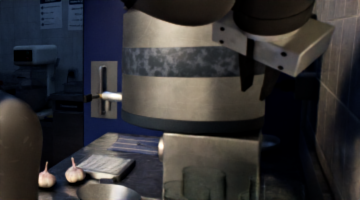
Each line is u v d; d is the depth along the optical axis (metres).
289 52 0.514
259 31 0.514
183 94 0.965
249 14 0.505
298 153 1.426
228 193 0.957
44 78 3.578
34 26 3.830
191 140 0.981
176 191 1.013
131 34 1.054
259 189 1.024
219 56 0.936
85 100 1.173
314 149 1.169
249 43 0.547
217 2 0.435
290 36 0.522
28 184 0.515
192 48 0.944
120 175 1.156
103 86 1.855
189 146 0.985
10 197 0.506
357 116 0.640
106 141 1.609
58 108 3.066
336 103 0.835
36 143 0.509
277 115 1.543
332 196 0.844
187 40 0.947
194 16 0.452
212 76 0.943
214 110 0.953
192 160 0.986
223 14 0.450
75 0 3.590
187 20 0.460
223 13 0.448
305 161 1.189
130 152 1.450
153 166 1.273
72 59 3.672
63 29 3.683
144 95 1.026
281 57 0.529
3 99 0.507
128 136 1.678
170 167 1.013
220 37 0.588
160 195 1.043
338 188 0.778
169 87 0.978
